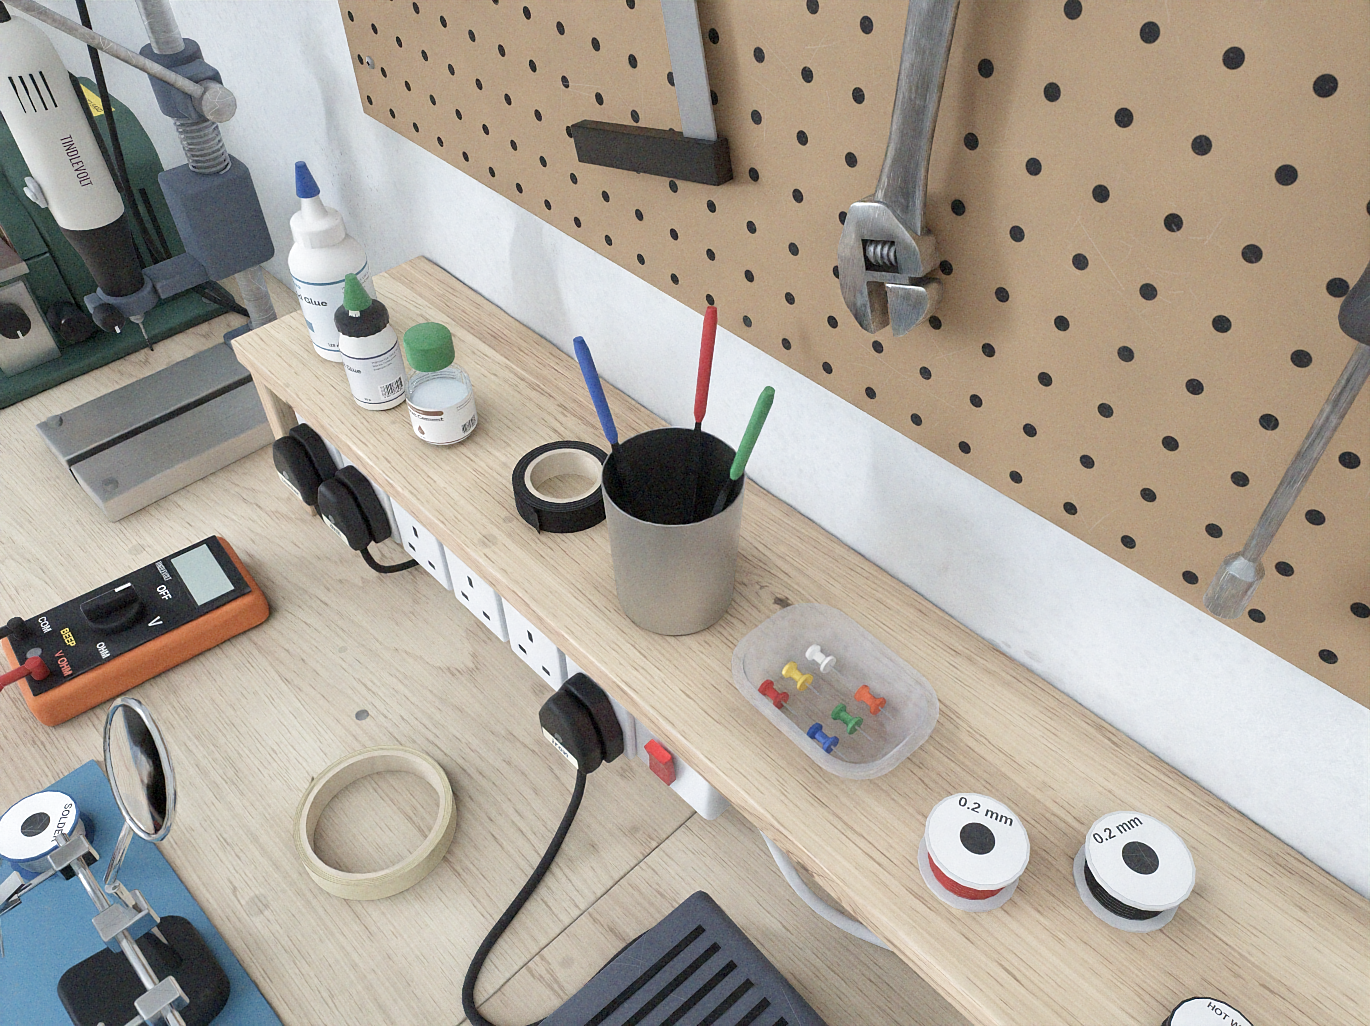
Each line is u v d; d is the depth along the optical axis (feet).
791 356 1.671
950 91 1.228
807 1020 1.579
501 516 1.977
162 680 2.355
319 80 2.536
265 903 2.004
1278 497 1.077
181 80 2.291
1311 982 1.394
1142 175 1.114
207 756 2.222
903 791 1.582
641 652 1.759
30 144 2.275
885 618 1.808
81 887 2.019
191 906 1.991
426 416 2.041
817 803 1.568
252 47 2.713
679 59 1.469
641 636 1.782
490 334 2.368
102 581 2.554
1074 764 1.614
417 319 2.407
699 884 2.026
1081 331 1.263
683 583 1.673
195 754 2.226
